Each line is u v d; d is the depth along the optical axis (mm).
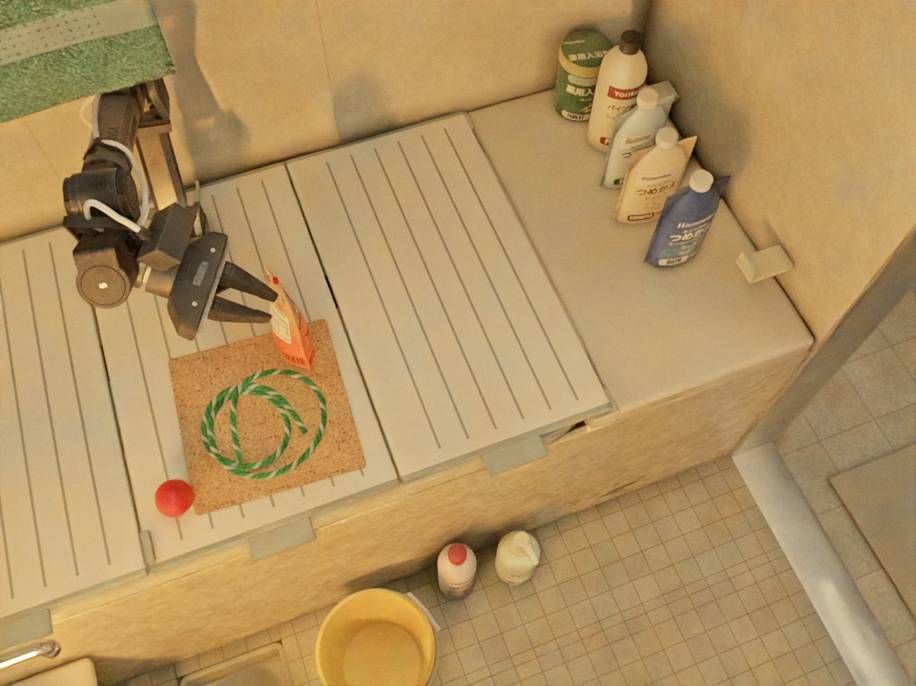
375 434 1367
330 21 1412
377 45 1493
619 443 1549
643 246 1562
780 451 1960
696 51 1553
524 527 1822
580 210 1600
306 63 1469
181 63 1374
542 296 1493
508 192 1620
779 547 1854
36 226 1556
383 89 1588
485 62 1625
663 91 1663
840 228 1324
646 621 1777
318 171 1621
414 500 1394
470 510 1562
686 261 1537
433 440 1363
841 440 1974
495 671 1728
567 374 1421
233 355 1429
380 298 1488
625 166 1567
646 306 1501
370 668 1724
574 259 1547
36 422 1372
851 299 1353
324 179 1612
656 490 1914
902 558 1832
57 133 1399
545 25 1600
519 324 1466
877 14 1110
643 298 1509
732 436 1819
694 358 1453
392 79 1575
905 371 2061
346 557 1527
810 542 1854
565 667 1733
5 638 1213
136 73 594
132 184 1005
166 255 942
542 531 1867
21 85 566
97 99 1083
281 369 1406
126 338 1447
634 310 1497
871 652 1744
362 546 1506
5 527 1289
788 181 1414
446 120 1685
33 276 1505
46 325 1457
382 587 1807
